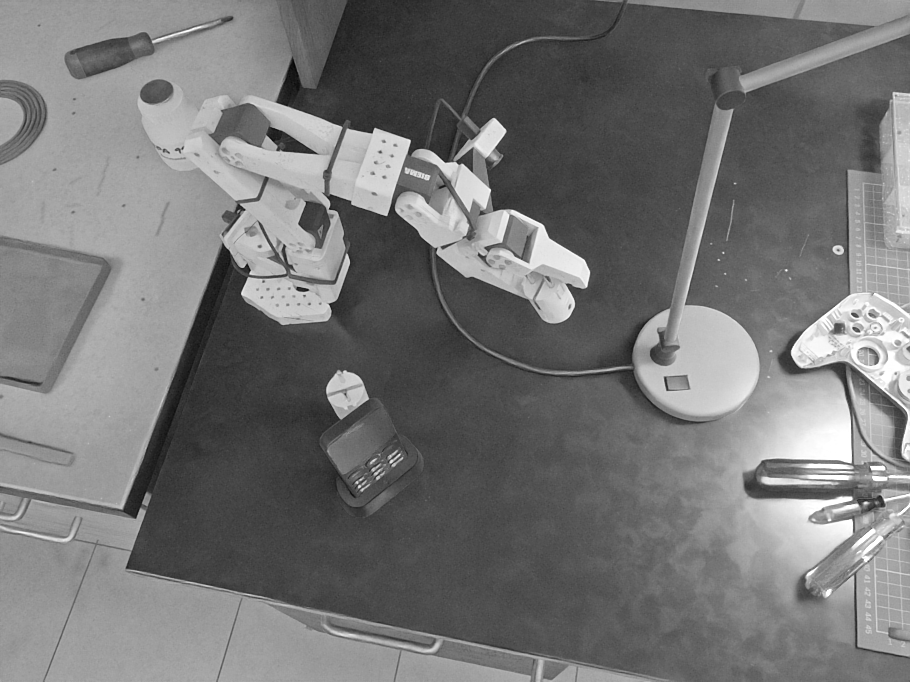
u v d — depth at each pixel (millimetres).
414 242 823
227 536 699
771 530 676
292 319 780
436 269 807
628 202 830
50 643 1393
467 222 615
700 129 866
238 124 572
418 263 812
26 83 953
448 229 595
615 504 693
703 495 692
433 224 593
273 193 658
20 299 817
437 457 720
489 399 742
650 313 772
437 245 619
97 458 739
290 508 707
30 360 785
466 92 908
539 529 687
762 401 726
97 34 983
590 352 757
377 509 701
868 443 698
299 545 692
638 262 798
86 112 928
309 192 671
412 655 1351
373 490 687
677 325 670
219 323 794
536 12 957
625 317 772
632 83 900
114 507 718
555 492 700
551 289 659
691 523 682
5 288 824
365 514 695
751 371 721
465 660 1250
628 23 941
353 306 794
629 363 750
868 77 885
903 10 901
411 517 698
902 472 688
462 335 773
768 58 905
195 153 587
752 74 417
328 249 697
